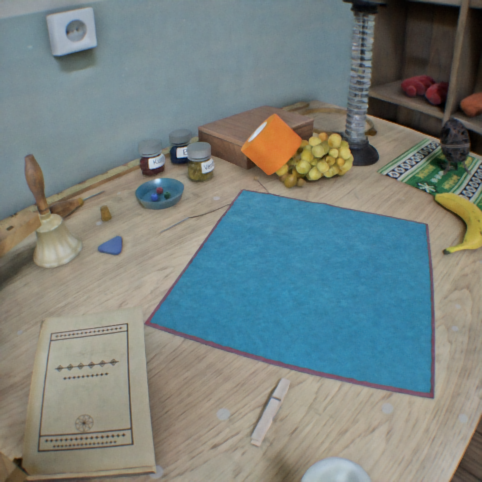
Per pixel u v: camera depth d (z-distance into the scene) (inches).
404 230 22.39
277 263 20.17
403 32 49.35
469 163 30.79
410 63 52.13
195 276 19.47
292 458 11.88
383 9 42.80
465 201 22.95
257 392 14.16
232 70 33.75
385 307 17.39
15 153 22.86
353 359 15.09
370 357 15.12
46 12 19.83
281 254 20.76
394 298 17.83
